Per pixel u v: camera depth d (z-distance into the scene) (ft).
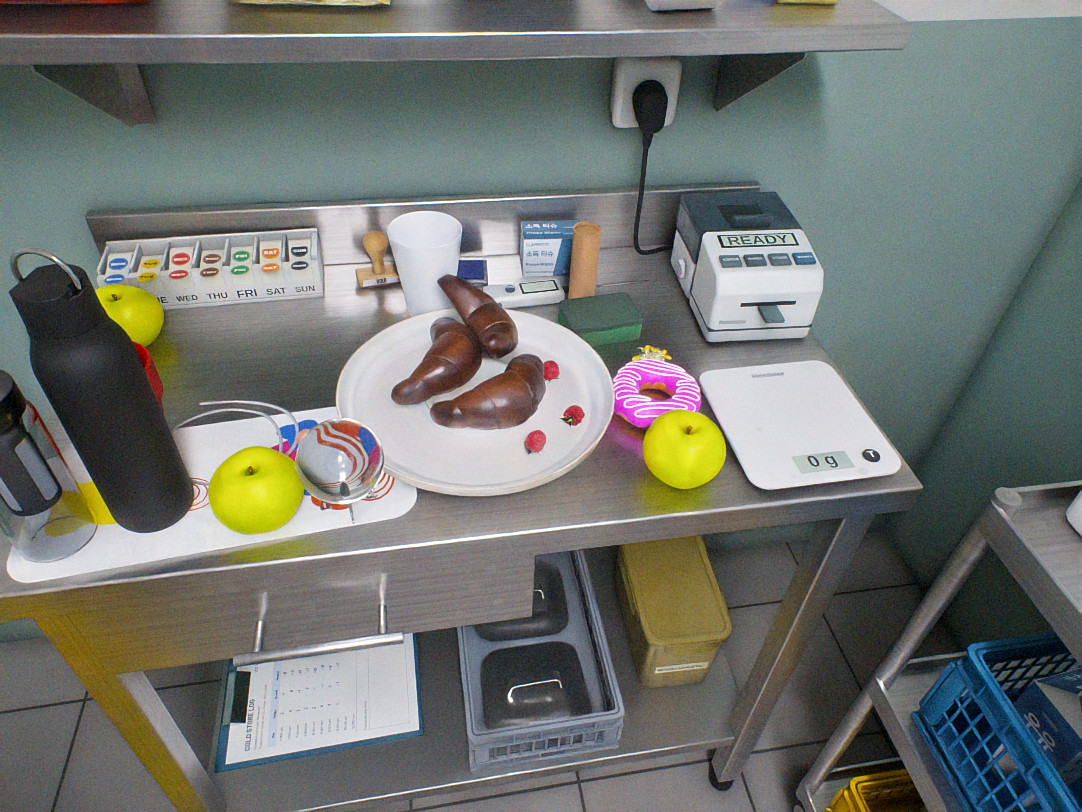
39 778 4.436
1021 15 3.358
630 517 2.464
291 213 3.292
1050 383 4.311
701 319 3.174
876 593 5.581
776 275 2.989
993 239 4.190
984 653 2.819
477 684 4.226
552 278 3.485
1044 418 4.374
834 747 3.677
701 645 3.905
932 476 5.380
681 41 2.378
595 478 2.583
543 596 4.598
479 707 4.131
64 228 3.249
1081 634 2.186
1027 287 4.411
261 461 2.285
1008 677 3.073
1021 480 4.583
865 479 2.630
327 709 4.104
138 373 2.029
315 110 3.097
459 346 2.679
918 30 3.318
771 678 3.598
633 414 2.712
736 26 2.392
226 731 4.005
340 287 3.364
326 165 3.257
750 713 3.844
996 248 4.237
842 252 4.066
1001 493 2.475
